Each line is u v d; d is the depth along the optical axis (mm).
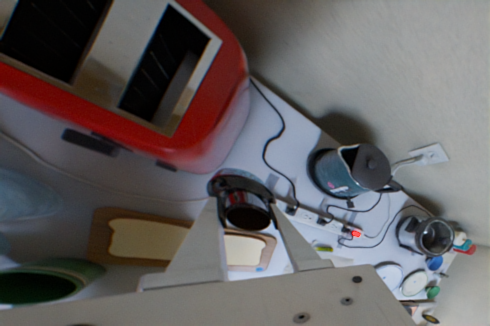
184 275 69
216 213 106
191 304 57
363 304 85
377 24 228
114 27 170
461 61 238
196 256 79
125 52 178
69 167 268
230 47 216
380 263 830
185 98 212
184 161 251
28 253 278
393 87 310
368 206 643
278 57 326
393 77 292
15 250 271
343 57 286
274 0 239
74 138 193
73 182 276
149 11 177
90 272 298
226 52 216
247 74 248
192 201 361
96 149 204
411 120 373
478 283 1492
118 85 184
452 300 1600
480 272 1509
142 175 312
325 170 413
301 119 415
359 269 104
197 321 54
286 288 75
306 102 425
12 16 145
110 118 189
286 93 417
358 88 336
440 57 242
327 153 409
